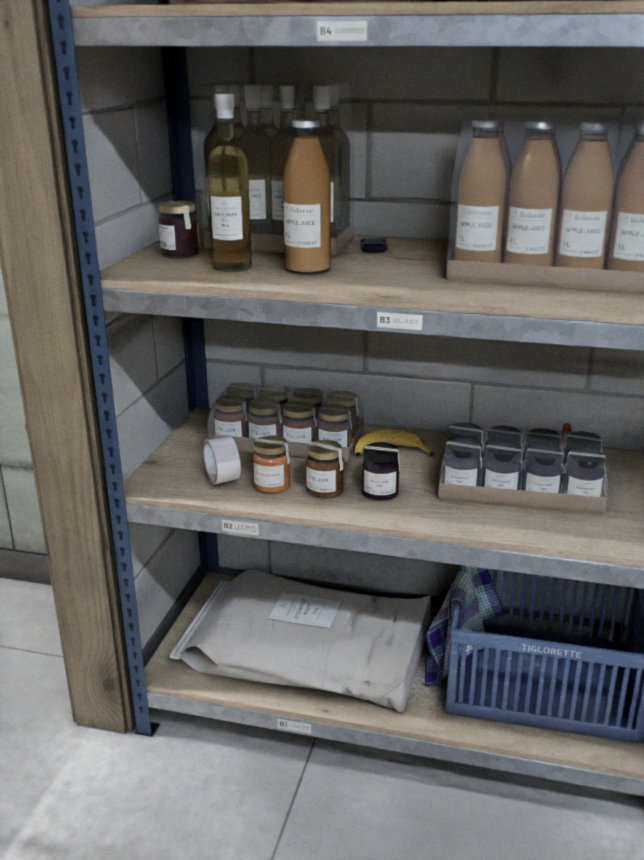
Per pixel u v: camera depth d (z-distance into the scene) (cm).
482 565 163.9
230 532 174.8
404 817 182.3
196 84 189.3
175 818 182.3
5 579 261.0
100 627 192.0
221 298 154.8
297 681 193.5
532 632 209.6
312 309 151.5
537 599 220.5
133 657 194.6
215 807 184.8
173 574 223.0
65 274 158.9
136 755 198.0
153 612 213.0
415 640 196.8
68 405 170.3
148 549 206.6
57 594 191.1
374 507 173.1
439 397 205.0
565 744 181.4
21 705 212.7
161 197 195.2
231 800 186.4
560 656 176.4
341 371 208.6
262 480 177.5
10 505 249.8
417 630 199.8
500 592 222.2
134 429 193.1
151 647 213.0
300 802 185.9
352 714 189.6
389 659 191.1
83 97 158.9
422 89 178.8
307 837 177.9
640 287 149.4
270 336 209.1
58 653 230.2
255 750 199.2
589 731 182.6
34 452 177.0
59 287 160.2
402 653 192.2
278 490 178.4
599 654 174.1
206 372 214.6
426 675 200.1
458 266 156.5
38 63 144.3
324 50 180.3
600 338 141.6
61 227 155.7
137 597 203.1
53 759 197.0
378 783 190.4
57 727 206.0
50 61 145.0
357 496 177.2
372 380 207.3
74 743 201.4
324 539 170.1
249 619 203.3
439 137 181.6
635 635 198.5
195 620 214.0
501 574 220.1
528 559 161.0
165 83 192.4
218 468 176.8
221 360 215.2
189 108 189.4
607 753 179.1
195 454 194.7
